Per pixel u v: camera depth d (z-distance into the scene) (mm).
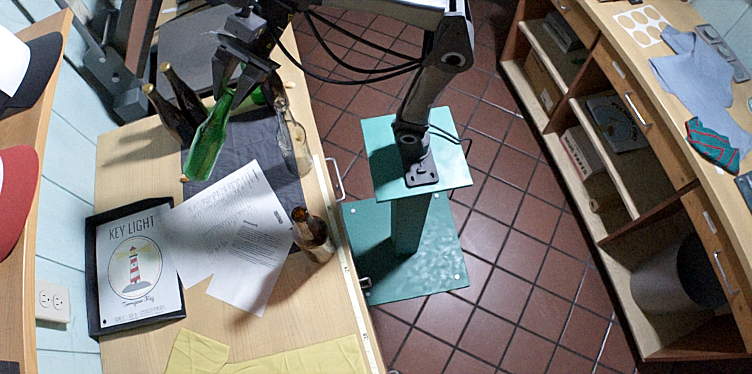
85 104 989
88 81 1024
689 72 1032
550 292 1627
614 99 1507
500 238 1737
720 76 1034
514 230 1750
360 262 1706
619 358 1485
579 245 1704
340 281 835
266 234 879
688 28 1134
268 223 889
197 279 843
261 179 937
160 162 974
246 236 880
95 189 950
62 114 867
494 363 1518
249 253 863
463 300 1635
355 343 776
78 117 942
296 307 815
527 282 1651
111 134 1021
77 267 797
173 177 953
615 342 1515
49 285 646
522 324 1577
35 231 431
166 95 1089
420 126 786
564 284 1636
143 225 897
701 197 944
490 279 1664
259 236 878
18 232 395
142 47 885
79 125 940
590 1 1178
